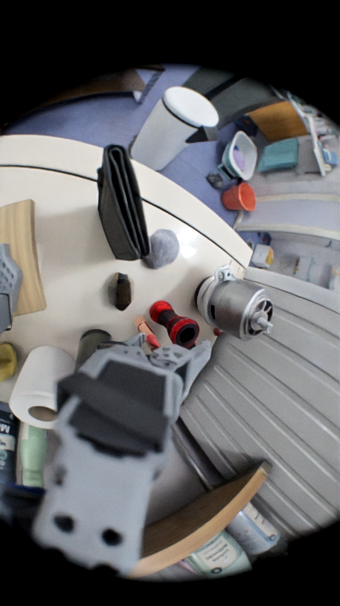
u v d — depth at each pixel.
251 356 0.300
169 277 0.232
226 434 0.304
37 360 0.141
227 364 0.353
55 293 0.155
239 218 1.157
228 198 0.961
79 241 0.143
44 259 0.129
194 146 0.652
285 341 0.238
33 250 0.109
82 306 0.183
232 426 0.295
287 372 0.223
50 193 0.092
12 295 0.102
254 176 0.816
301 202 0.609
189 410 0.439
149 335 0.191
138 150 0.480
